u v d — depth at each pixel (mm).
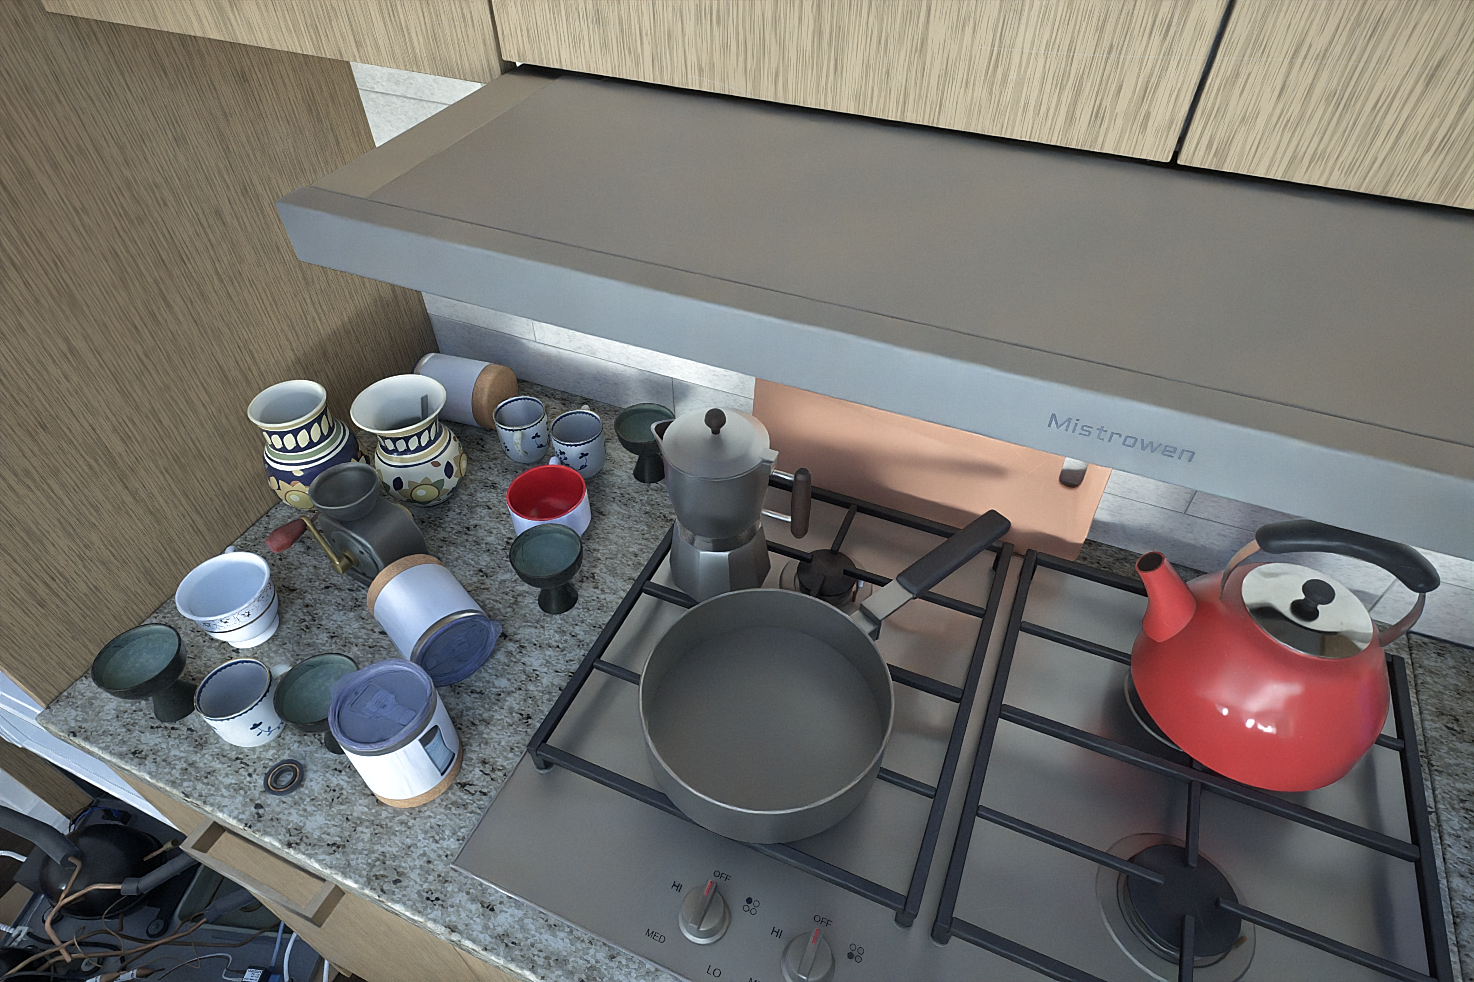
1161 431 301
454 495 1042
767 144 456
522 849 729
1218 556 925
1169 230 386
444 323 1193
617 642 880
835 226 391
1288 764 690
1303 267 362
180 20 626
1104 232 385
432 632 794
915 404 337
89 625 857
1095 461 321
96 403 802
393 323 1138
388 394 977
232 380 932
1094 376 309
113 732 815
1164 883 681
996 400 320
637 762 785
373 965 1192
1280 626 680
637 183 424
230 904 1449
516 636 892
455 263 390
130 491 858
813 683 792
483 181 427
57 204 725
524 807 755
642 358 1081
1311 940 637
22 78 677
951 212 400
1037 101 429
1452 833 737
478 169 437
